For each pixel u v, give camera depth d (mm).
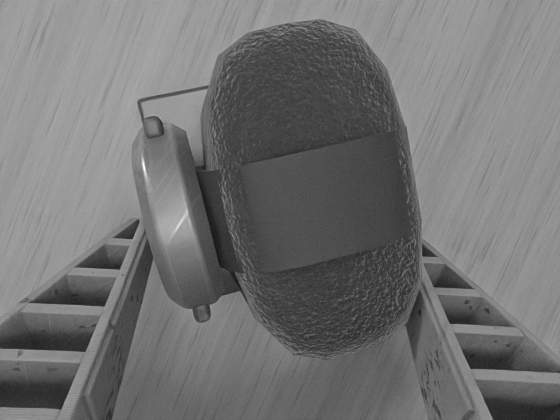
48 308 84
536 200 174
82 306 85
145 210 90
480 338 89
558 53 167
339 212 85
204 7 143
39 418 67
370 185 86
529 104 168
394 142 88
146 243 104
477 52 161
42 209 142
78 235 145
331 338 92
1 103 136
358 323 92
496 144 168
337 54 84
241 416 164
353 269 90
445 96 162
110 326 82
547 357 85
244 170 83
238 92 82
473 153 167
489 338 89
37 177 141
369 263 91
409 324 103
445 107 162
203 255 92
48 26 136
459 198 168
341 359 169
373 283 92
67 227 145
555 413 86
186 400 160
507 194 172
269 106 83
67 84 139
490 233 173
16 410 67
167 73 144
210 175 89
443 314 91
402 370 174
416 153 163
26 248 143
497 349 91
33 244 143
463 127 165
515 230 174
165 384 158
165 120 140
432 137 163
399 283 93
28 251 143
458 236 170
